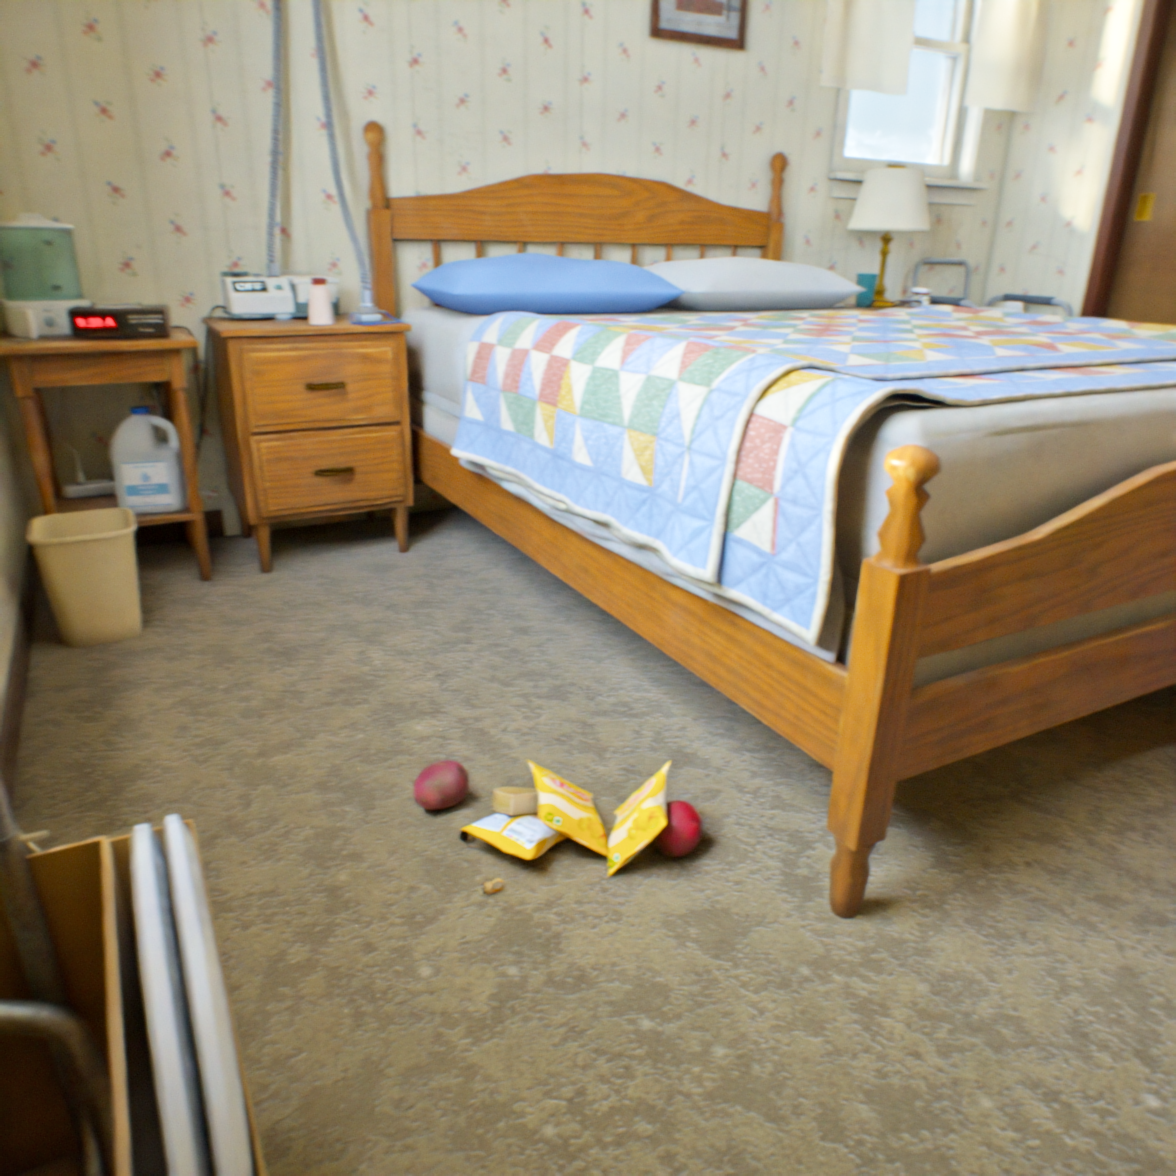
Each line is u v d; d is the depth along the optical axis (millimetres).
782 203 3127
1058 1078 936
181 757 1491
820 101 3064
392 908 1162
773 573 1126
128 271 2272
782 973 1068
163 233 2281
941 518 1065
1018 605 1113
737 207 2997
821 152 3134
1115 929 1144
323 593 2192
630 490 1361
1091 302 3325
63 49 2063
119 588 1869
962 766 1503
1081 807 1396
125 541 1843
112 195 2202
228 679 1757
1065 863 1268
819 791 1428
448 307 2399
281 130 2329
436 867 1240
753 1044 972
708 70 2834
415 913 1154
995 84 3274
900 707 1039
